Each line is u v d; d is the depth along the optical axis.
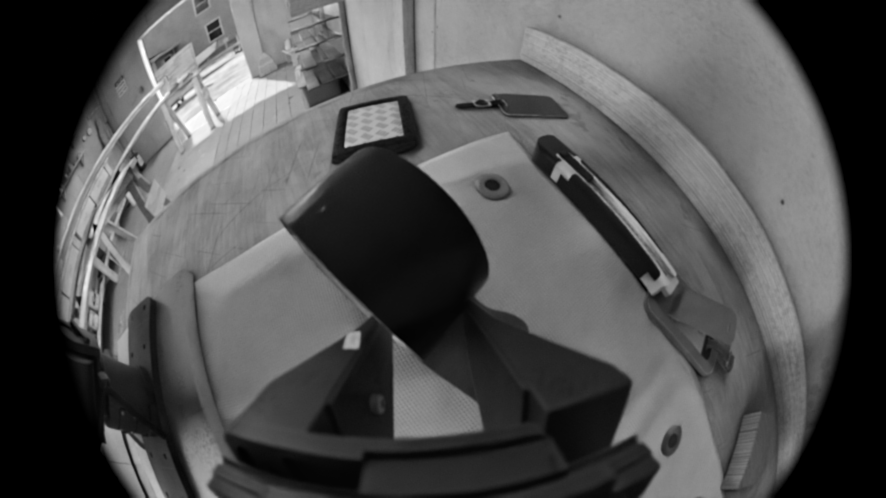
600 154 0.243
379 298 0.078
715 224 0.202
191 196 0.203
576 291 0.170
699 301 0.148
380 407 0.066
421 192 0.088
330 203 0.081
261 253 0.172
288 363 0.138
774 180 0.101
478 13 0.376
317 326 0.151
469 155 0.222
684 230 0.206
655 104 0.210
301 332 0.148
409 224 0.084
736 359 0.138
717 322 0.127
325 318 0.154
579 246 0.186
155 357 0.099
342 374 0.054
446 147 0.229
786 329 0.099
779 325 0.113
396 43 0.663
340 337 0.150
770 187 0.110
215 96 2.308
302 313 0.154
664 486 0.094
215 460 0.080
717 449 0.096
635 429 0.123
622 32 0.192
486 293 0.167
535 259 0.179
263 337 0.143
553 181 0.215
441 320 0.097
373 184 0.085
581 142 0.250
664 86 0.194
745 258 0.166
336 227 0.077
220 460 0.082
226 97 2.168
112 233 0.859
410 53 0.673
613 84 0.248
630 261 0.170
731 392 0.123
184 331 0.119
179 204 0.198
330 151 0.225
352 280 0.074
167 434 0.069
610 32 0.207
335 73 1.426
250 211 0.191
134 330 0.096
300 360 0.140
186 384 0.101
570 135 0.253
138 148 1.396
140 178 0.588
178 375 0.102
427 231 0.086
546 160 0.205
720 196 0.181
